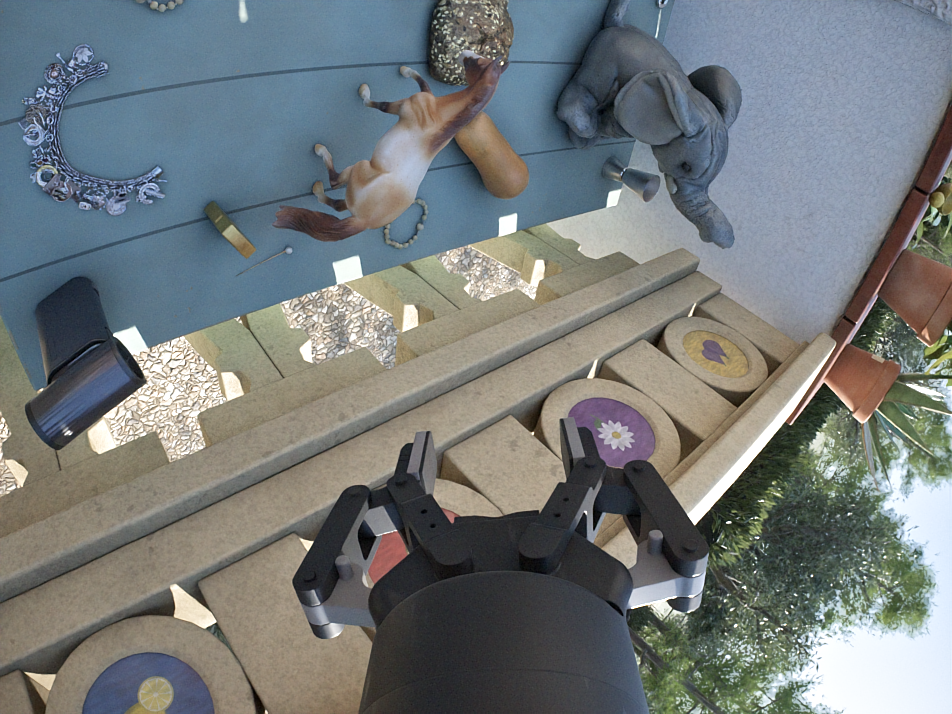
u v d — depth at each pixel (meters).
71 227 0.375
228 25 0.373
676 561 0.160
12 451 0.440
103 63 0.322
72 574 0.351
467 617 0.117
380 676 0.115
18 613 0.312
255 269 0.532
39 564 0.330
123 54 0.330
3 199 0.322
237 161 0.452
